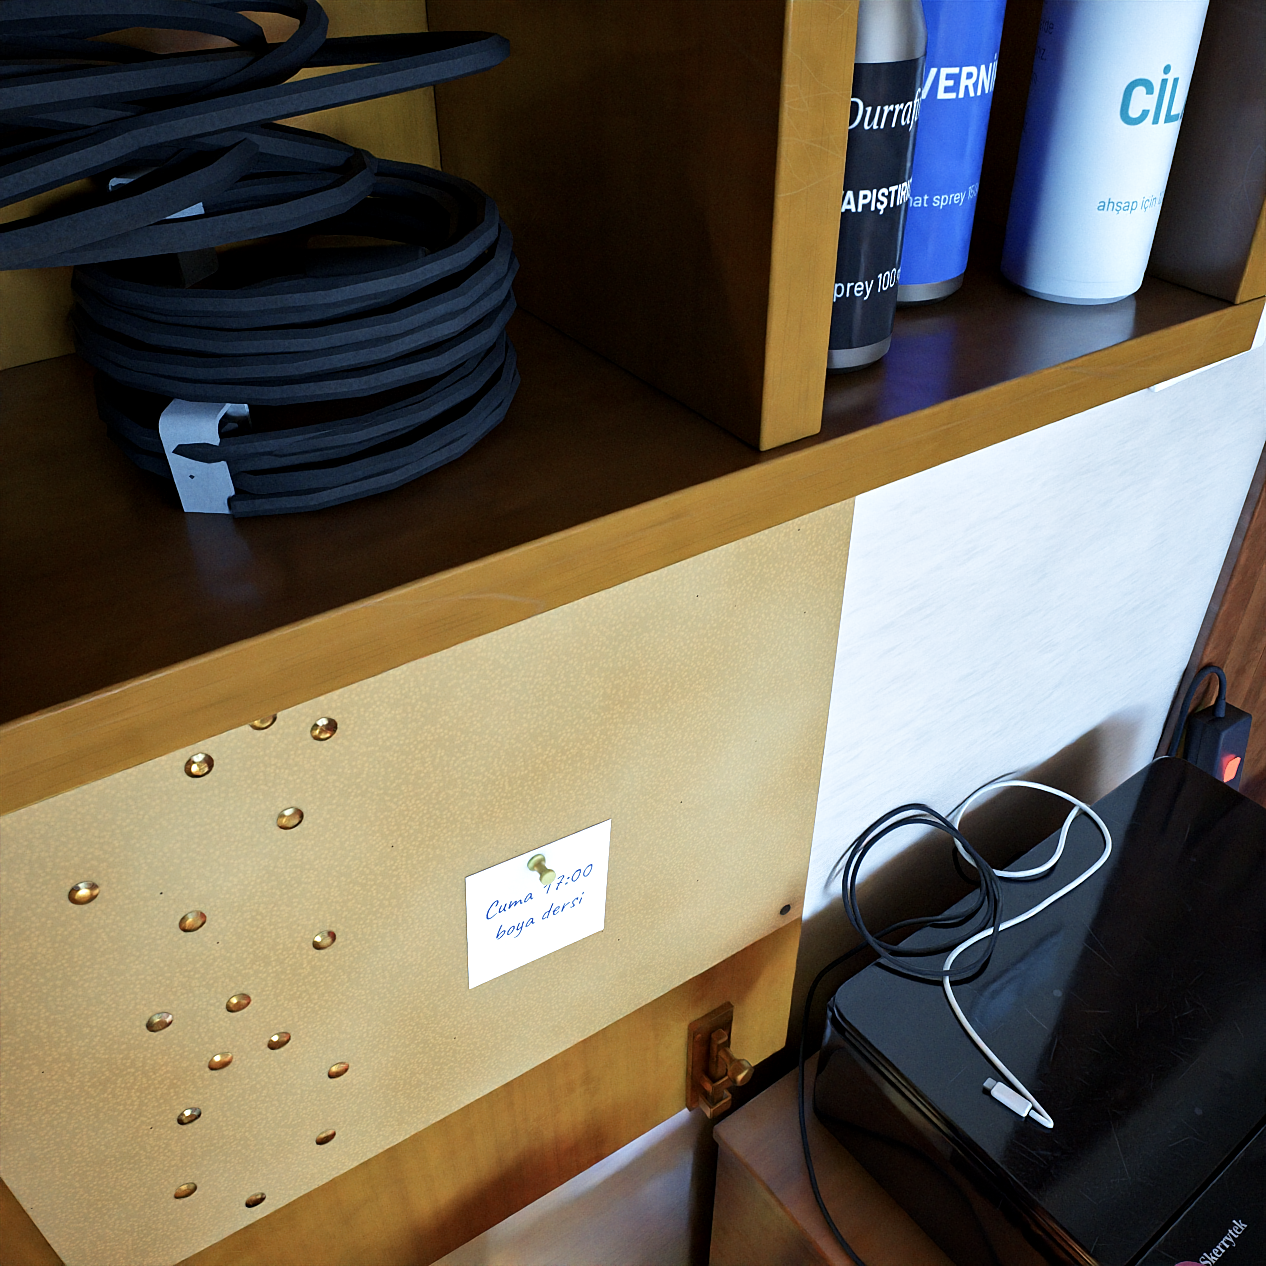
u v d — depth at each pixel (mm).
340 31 301
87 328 231
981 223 389
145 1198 478
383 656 213
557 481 239
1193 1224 654
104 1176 457
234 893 420
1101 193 301
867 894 909
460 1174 637
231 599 205
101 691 184
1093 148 295
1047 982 799
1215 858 891
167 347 217
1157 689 1092
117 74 179
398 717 422
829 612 540
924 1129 738
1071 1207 666
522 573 222
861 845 859
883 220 259
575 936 557
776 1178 839
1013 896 865
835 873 855
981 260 356
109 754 190
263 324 214
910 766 844
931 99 284
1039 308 320
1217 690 1218
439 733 437
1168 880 874
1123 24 276
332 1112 521
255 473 226
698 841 576
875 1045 762
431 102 325
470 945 514
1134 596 947
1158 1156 690
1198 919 841
